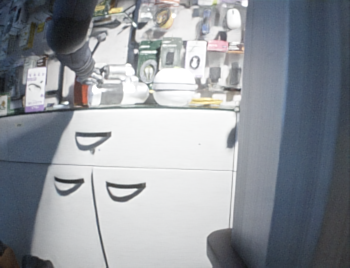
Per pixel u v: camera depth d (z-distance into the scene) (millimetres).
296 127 118
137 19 1058
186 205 893
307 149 118
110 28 1072
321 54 106
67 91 1118
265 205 138
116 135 808
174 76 814
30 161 773
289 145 121
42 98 804
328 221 122
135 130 813
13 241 841
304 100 114
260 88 139
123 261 909
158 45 1043
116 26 1075
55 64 1063
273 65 124
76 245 885
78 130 782
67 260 898
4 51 828
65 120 765
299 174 122
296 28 107
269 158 133
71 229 866
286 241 131
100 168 808
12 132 728
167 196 874
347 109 110
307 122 115
